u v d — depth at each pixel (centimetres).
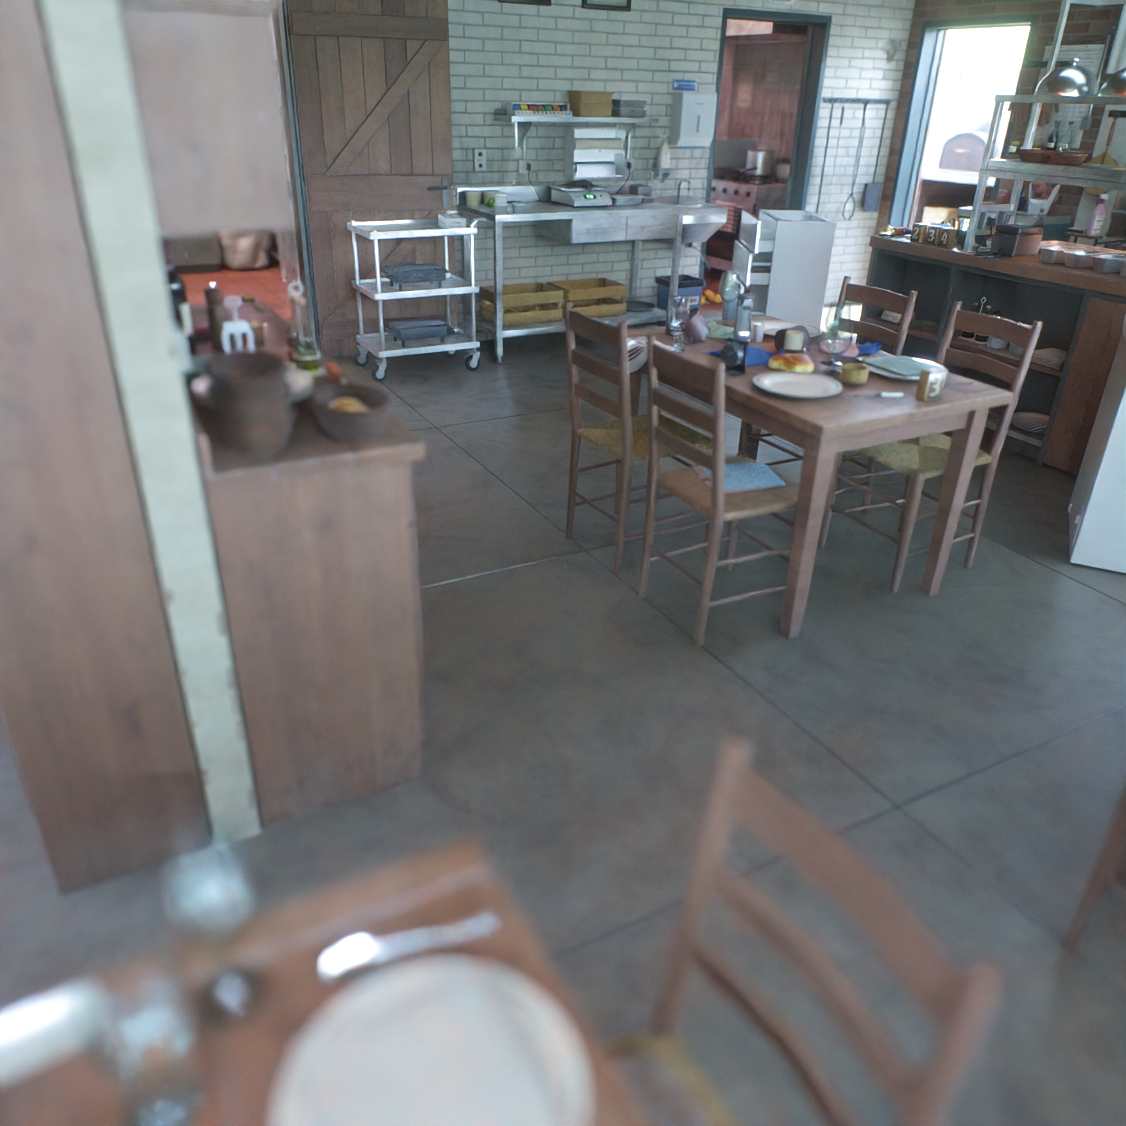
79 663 176.2
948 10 664.2
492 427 472.9
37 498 160.2
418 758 228.9
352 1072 81.6
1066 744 250.4
